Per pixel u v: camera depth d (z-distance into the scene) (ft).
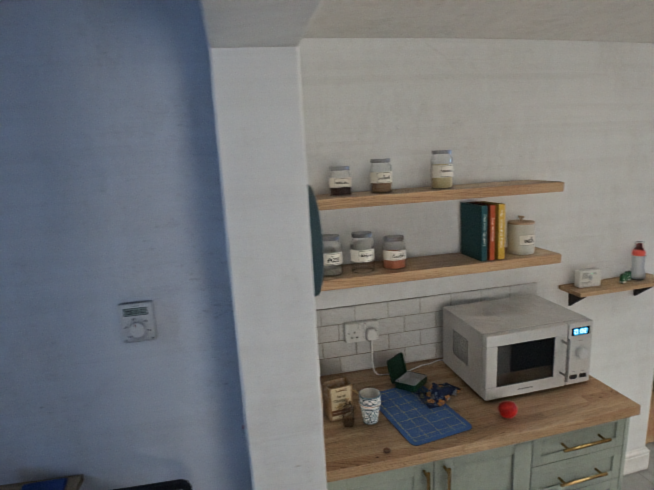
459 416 5.166
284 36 2.254
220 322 3.992
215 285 3.928
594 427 5.176
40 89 3.391
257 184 2.562
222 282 3.936
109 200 3.634
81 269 3.679
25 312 3.644
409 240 6.343
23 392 3.748
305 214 2.648
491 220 5.827
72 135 3.495
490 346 5.256
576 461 5.211
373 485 4.711
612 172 6.841
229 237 2.581
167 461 4.114
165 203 3.727
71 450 3.916
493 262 5.853
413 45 5.886
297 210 2.634
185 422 4.085
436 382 5.998
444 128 6.167
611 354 7.451
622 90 6.636
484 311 6.048
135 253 3.746
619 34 6.031
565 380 5.414
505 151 6.410
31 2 3.274
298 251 2.677
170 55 3.541
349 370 6.469
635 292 7.275
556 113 6.474
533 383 5.480
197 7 3.519
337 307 6.282
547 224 6.756
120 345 3.849
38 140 3.450
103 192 3.614
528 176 6.553
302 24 2.067
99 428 3.934
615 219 6.999
